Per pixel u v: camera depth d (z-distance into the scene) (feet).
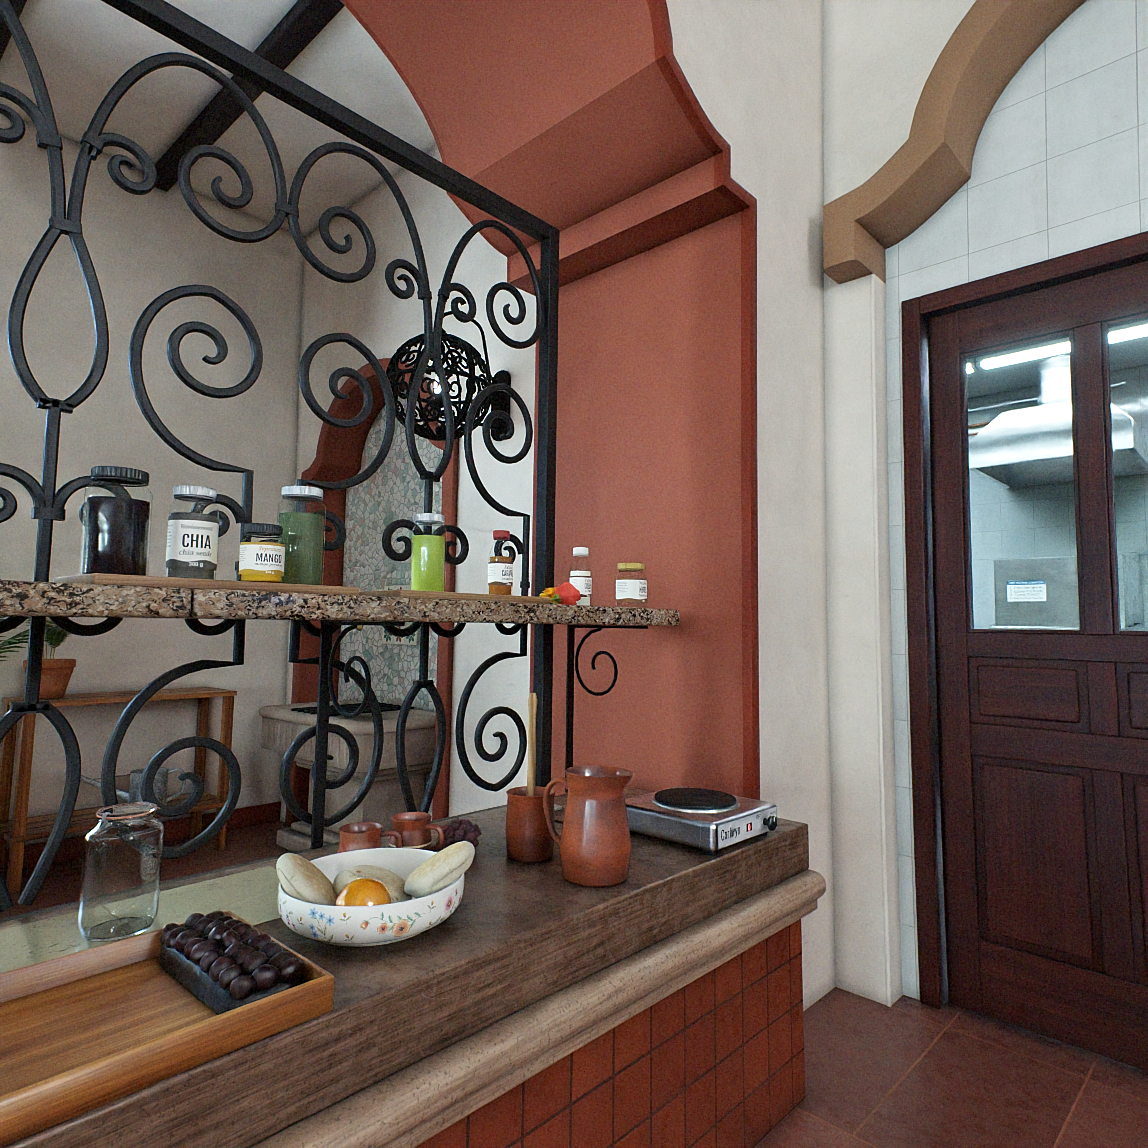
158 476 12.365
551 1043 3.633
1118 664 6.527
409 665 12.317
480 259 10.682
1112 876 6.432
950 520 7.468
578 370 8.192
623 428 7.694
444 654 10.469
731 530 6.739
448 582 10.528
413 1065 3.224
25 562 11.037
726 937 4.771
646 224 7.154
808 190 7.955
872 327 7.735
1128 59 6.730
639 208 7.146
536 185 7.376
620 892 4.318
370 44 9.671
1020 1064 6.316
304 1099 2.873
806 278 7.839
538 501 6.961
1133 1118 5.692
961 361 7.526
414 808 5.757
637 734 7.301
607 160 6.886
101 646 11.672
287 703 13.660
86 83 10.526
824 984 7.381
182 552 4.076
